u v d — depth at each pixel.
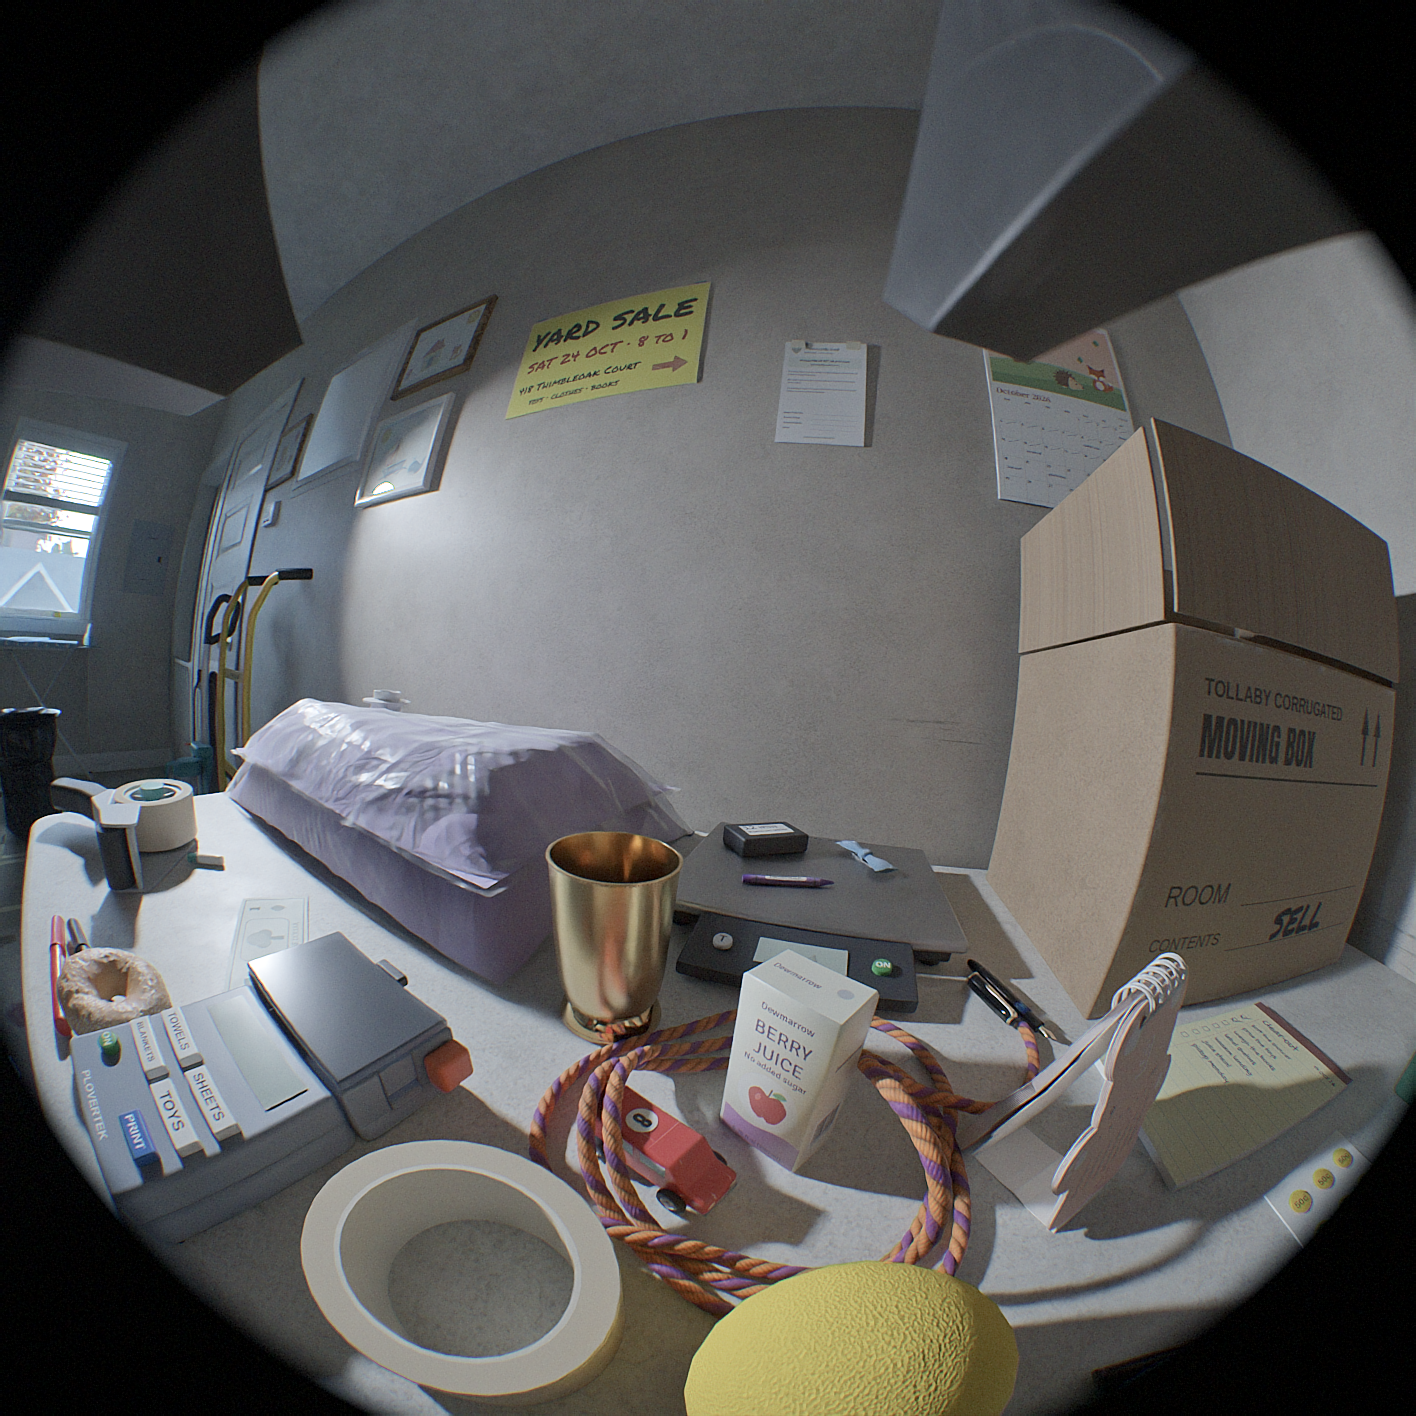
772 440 0.657
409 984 0.226
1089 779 0.314
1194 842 0.205
